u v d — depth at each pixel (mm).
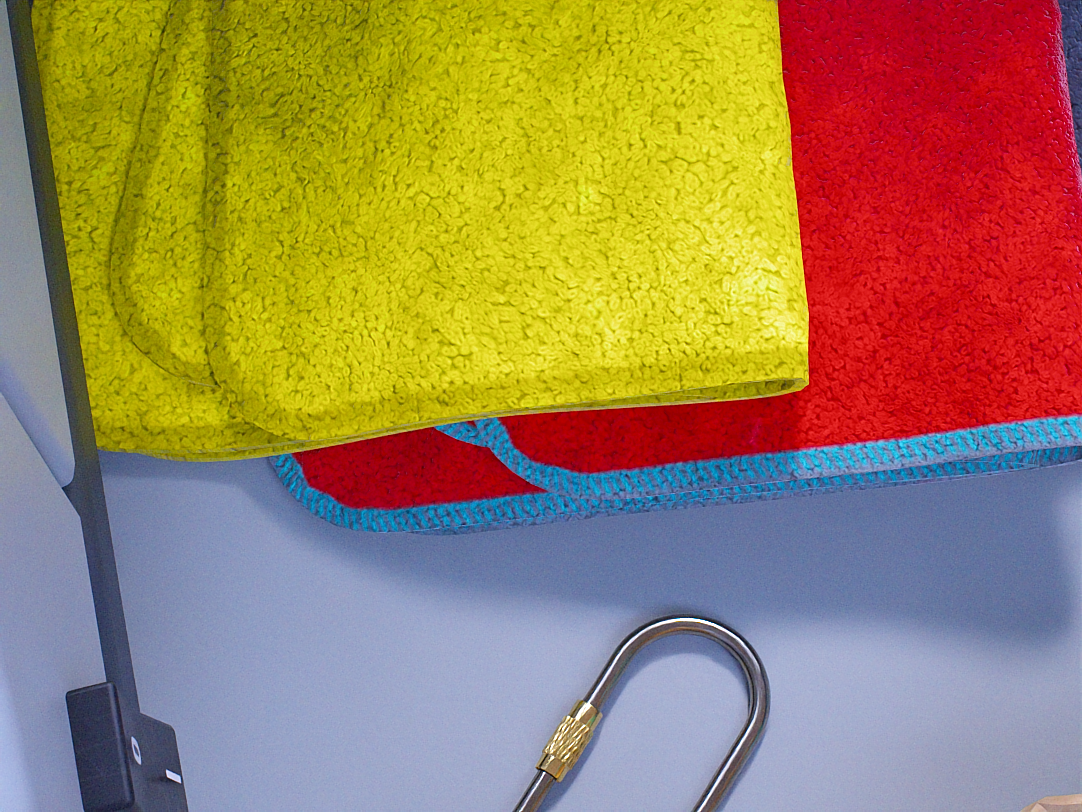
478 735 412
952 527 419
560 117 411
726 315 397
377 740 413
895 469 406
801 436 404
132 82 449
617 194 405
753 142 402
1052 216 402
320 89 429
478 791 409
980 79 411
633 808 407
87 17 454
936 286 403
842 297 406
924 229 406
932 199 407
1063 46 422
